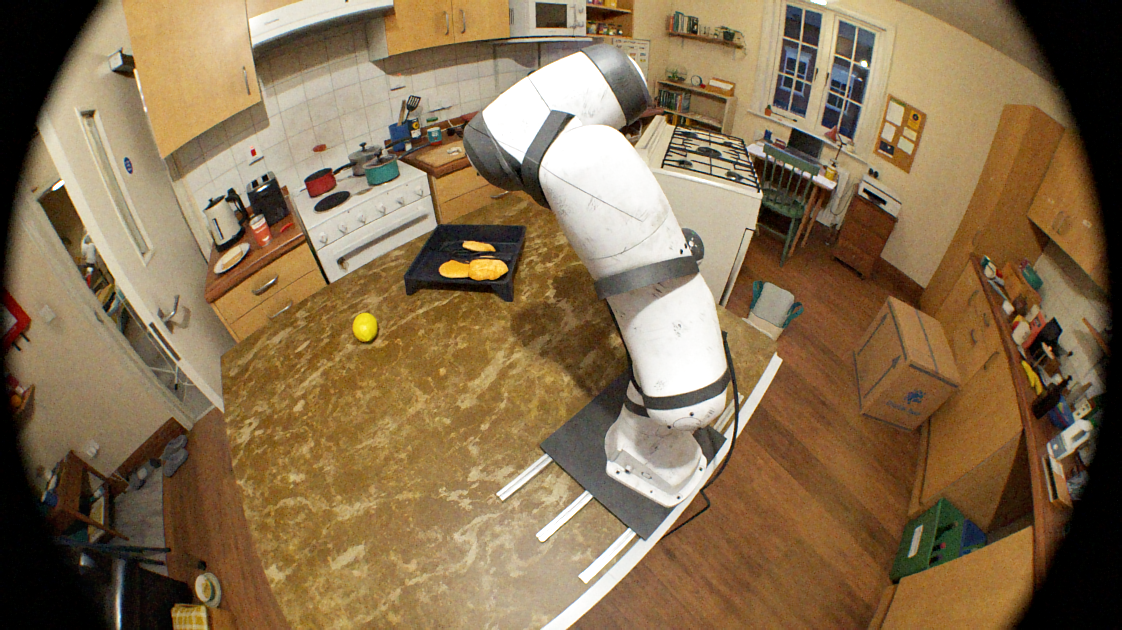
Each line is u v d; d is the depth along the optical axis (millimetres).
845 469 1249
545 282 1103
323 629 382
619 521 603
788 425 1476
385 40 1102
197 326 878
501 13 1362
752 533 1127
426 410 782
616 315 397
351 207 1243
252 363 854
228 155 1023
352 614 425
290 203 1307
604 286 347
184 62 480
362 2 823
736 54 2398
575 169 277
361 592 465
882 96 1575
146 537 692
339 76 1247
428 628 434
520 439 736
